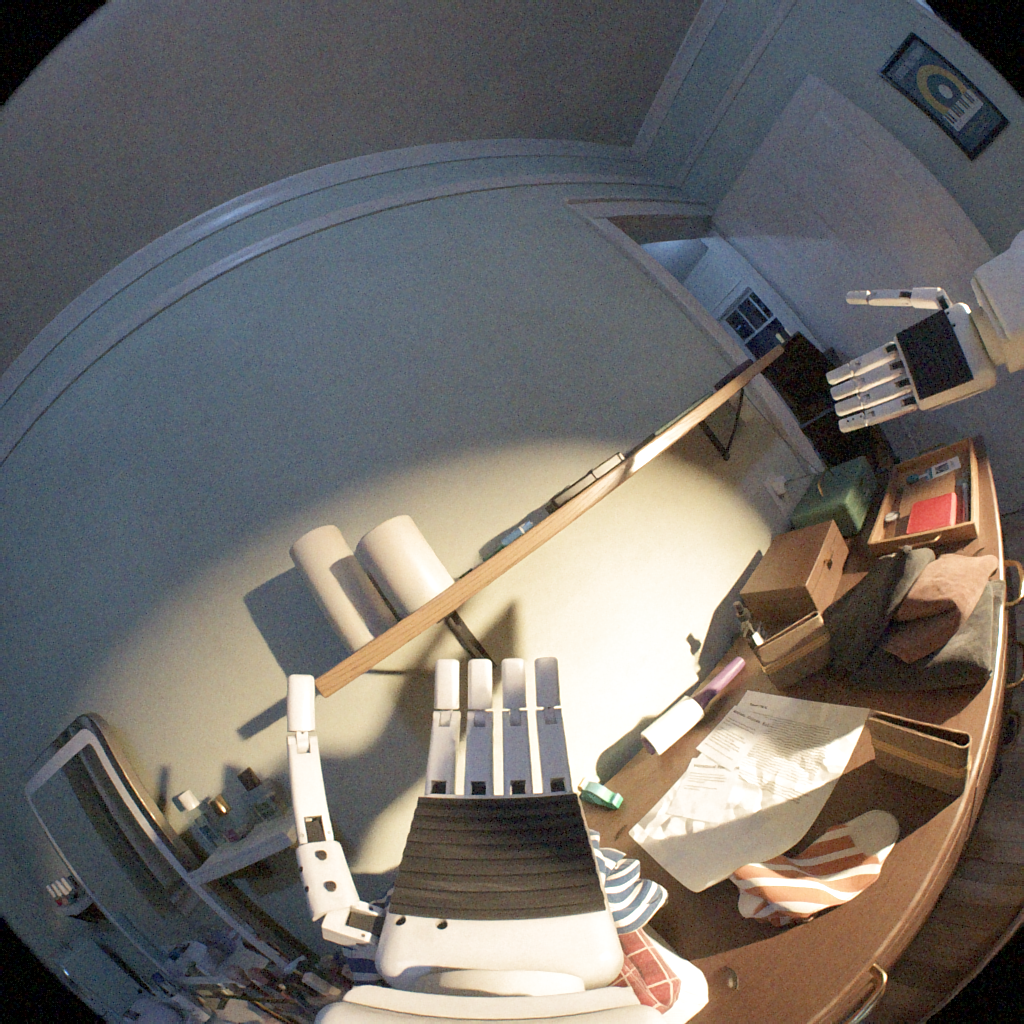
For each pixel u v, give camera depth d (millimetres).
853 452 1111
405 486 550
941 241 408
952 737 101
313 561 359
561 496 466
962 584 183
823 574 451
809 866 144
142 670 358
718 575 636
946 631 182
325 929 51
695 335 831
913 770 133
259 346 556
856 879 99
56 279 299
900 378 188
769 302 1256
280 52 260
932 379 152
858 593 353
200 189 487
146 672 360
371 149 727
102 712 303
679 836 283
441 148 841
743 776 305
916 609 228
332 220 672
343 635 352
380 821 396
